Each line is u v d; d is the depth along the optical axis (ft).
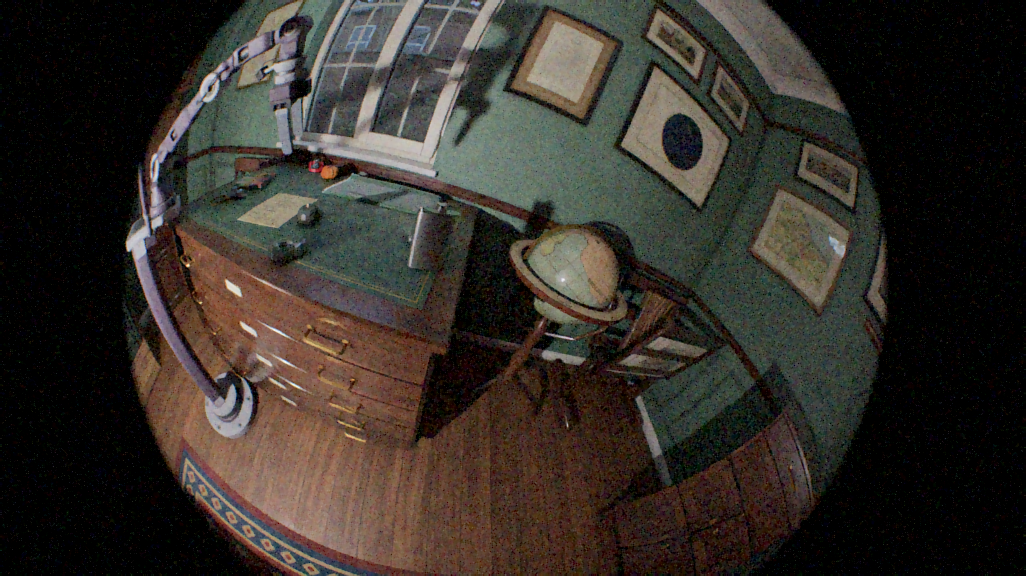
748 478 0.879
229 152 2.107
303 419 2.328
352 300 1.216
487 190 3.474
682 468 2.996
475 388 3.761
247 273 0.926
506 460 3.236
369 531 1.501
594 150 3.131
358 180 2.779
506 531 2.155
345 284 1.283
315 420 2.439
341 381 1.603
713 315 3.828
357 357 1.409
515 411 4.138
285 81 0.557
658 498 1.806
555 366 5.199
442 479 2.630
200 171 1.673
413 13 1.838
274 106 0.610
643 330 3.962
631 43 2.006
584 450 3.771
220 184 2.440
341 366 1.479
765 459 0.818
